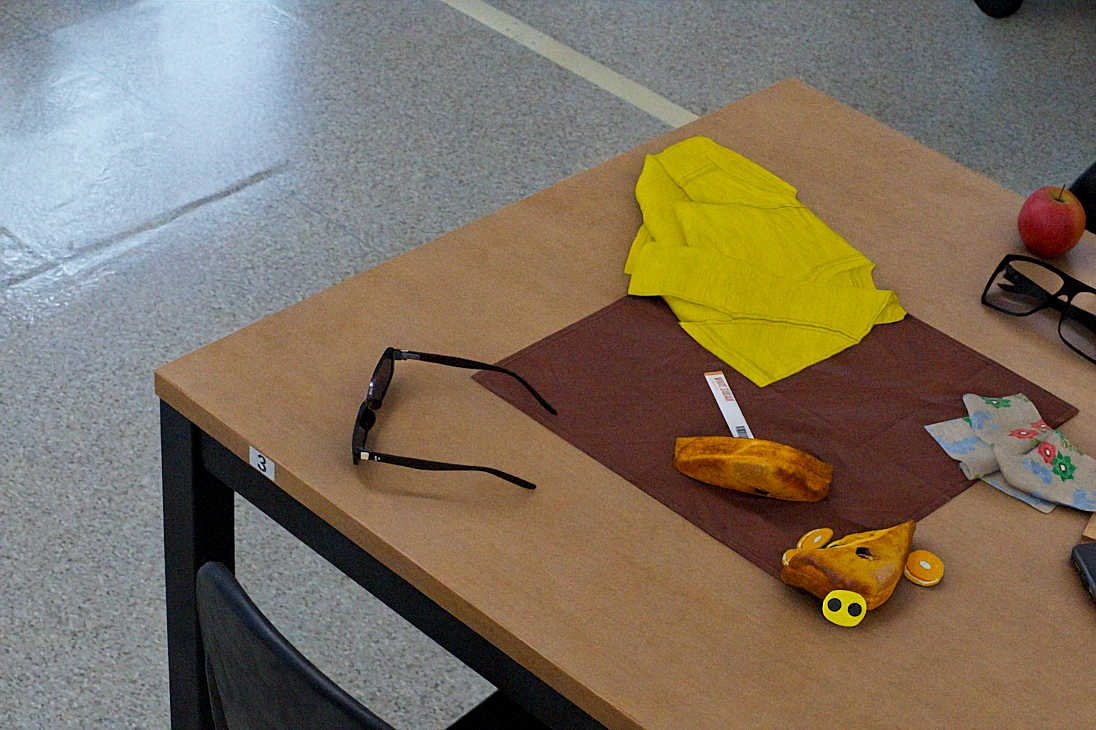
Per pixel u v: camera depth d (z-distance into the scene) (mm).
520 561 1798
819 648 1744
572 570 1795
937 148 3825
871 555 1778
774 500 1879
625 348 2030
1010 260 2144
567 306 2076
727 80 3951
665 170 2245
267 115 3748
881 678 1722
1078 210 2174
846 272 2150
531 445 1914
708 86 3929
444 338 2024
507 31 4027
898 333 2080
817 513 1870
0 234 3423
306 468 1868
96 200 3514
